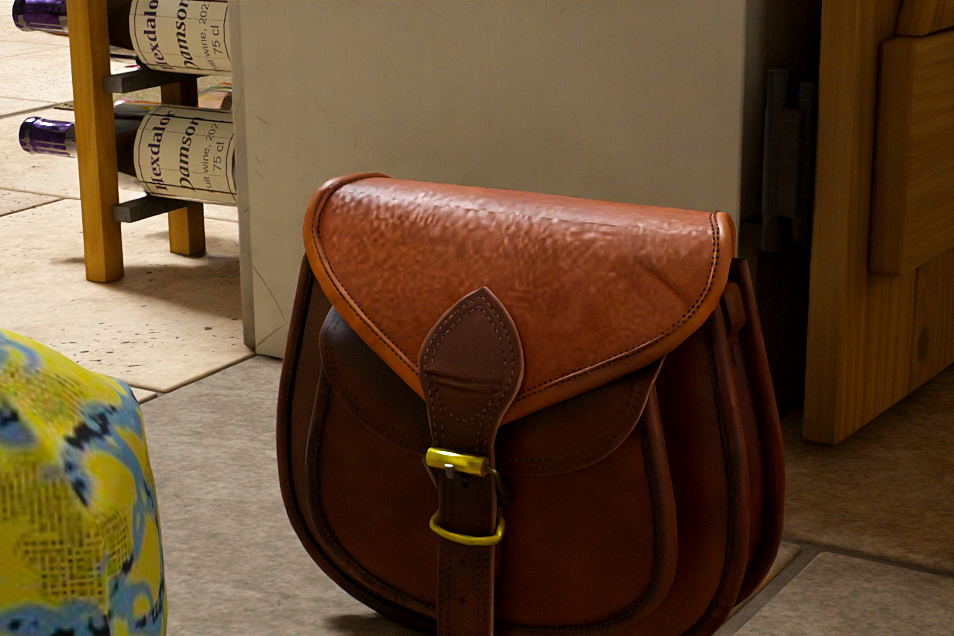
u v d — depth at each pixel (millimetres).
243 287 1230
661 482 723
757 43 1002
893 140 988
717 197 1019
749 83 1000
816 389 1018
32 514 634
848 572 881
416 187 788
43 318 1323
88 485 645
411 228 770
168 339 1268
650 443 722
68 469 643
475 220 758
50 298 1375
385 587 803
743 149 1006
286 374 829
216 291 1389
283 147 1174
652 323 713
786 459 1029
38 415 652
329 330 789
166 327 1297
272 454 1045
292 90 1159
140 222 1616
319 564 842
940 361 1142
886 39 989
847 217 984
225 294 1380
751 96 1005
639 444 726
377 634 821
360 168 1146
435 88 1101
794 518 946
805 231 995
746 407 755
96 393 682
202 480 1007
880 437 1062
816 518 946
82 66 1371
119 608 652
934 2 986
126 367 1207
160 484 1002
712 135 1011
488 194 772
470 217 760
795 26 1053
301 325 820
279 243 1196
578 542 747
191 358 1225
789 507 961
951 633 816
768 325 1082
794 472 1010
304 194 1174
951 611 838
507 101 1076
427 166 1118
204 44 1332
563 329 729
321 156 1160
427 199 776
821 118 977
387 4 1104
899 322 1072
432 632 818
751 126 1011
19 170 1845
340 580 838
